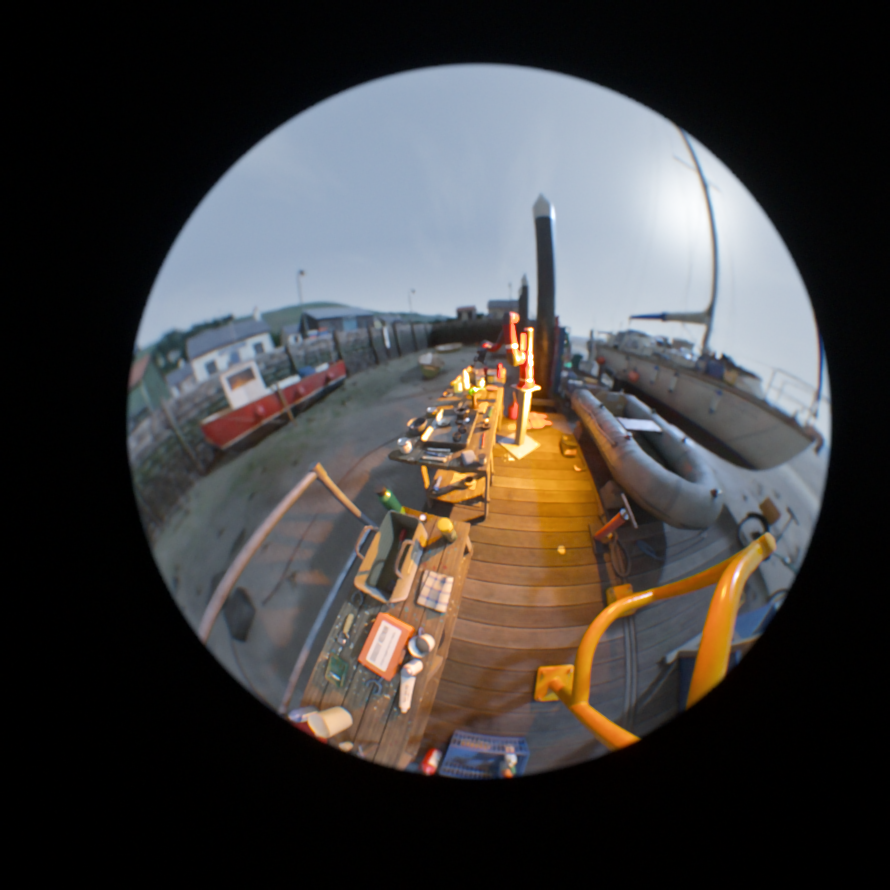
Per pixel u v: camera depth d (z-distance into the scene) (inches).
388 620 11.49
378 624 10.51
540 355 118.01
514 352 52.73
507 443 82.98
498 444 83.55
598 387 93.94
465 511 52.12
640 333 132.30
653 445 50.10
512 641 17.18
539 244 71.74
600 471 60.56
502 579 31.92
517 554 37.92
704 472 20.57
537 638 16.89
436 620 13.88
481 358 60.68
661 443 44.52
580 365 225.91
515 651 14.82
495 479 64.17
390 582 16.89
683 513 17.49
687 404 66.79
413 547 21.09
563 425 94.96
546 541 40.12
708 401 46.77
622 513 27.91
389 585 16.38
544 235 65.55
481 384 67.96
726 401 32.01
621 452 40.15
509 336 50.30
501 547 40.35
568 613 20.67
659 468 28.03
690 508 16.35
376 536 21.10
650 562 23.17
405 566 17.82
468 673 10.40
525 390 61.49
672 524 19.88
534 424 92.06
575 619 18.75
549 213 53.72
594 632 10.08
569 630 16.72
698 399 55.28
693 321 56.99
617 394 72.02
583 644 9.02
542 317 101.79
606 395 74.41
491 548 40.31
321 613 8.53
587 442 78.86
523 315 262.62
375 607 13.83
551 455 73.48
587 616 18.40
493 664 12.37
